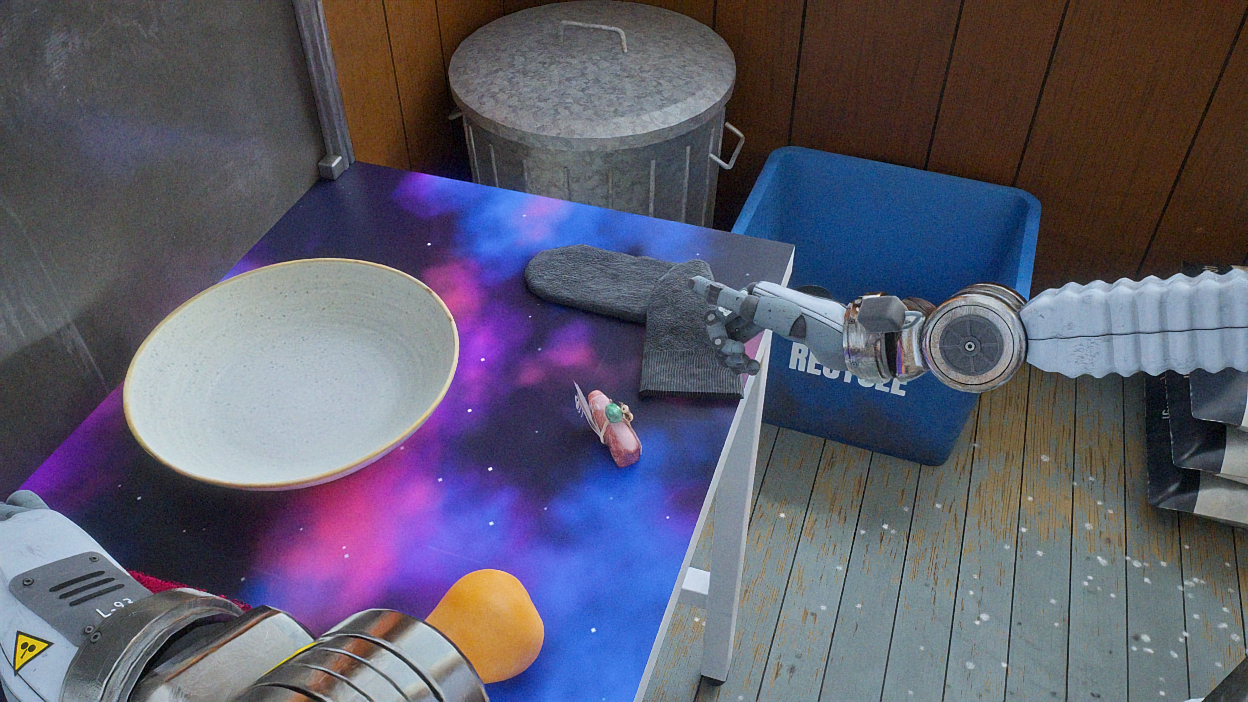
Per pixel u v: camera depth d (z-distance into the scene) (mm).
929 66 1755
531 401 842
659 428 820
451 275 961
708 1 1805
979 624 1556
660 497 770
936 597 1591
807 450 1810
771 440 1828
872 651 1524
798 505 1722
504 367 871
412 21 1623
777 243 994
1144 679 1489
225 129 917
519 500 768
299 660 296
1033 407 1883
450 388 853
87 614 334
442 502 767
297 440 803
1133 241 1844
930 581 1612
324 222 1022
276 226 1017
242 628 324
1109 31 1624
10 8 681
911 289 1976
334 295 901
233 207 952
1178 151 1712
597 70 1597
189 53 853
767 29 1804
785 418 1822
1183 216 1783
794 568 1631
